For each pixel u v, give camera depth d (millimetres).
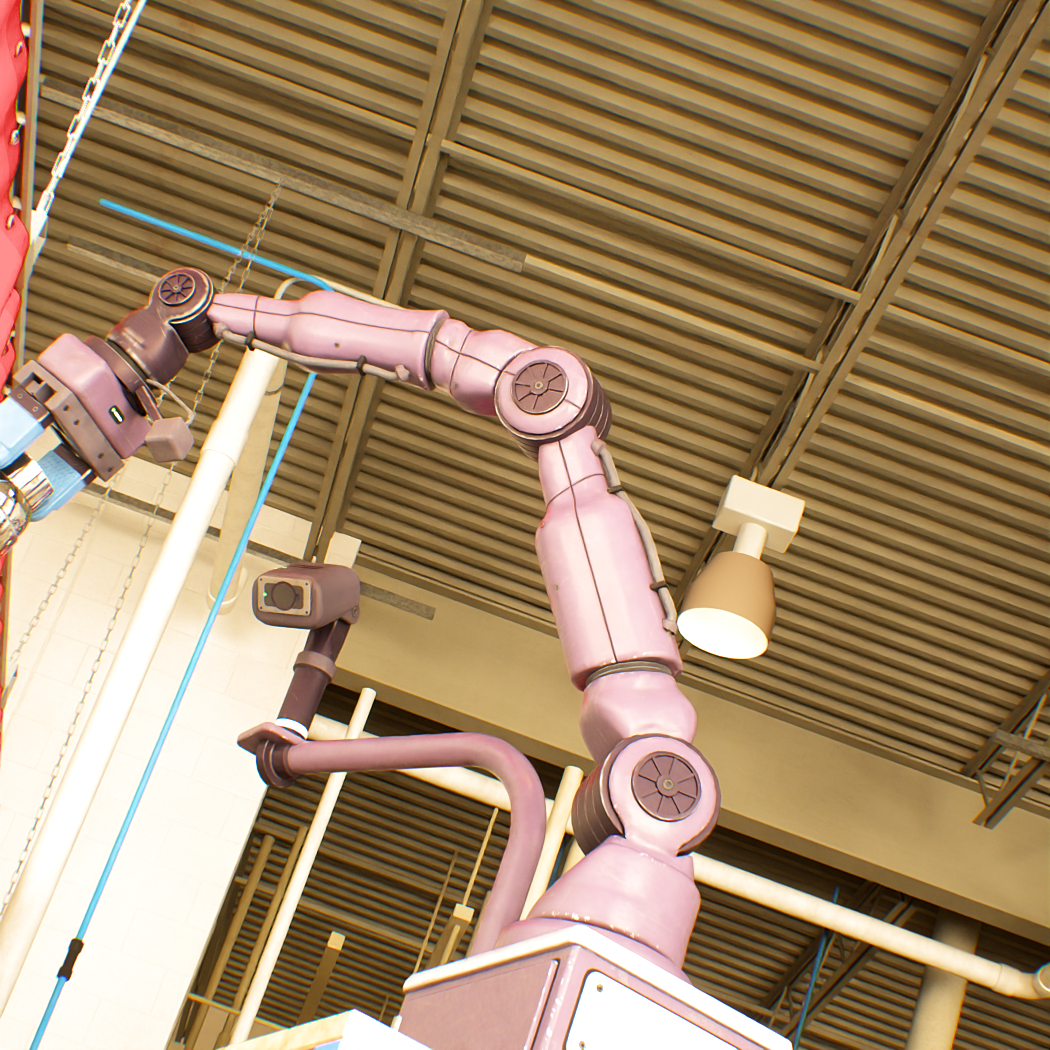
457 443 11385
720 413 10607
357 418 10554
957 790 12443
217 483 9131
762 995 15402
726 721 12392
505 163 9603
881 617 11532
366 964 16975
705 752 12304
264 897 16451
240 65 9588
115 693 8723
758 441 10680
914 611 11410
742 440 10720
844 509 10988
